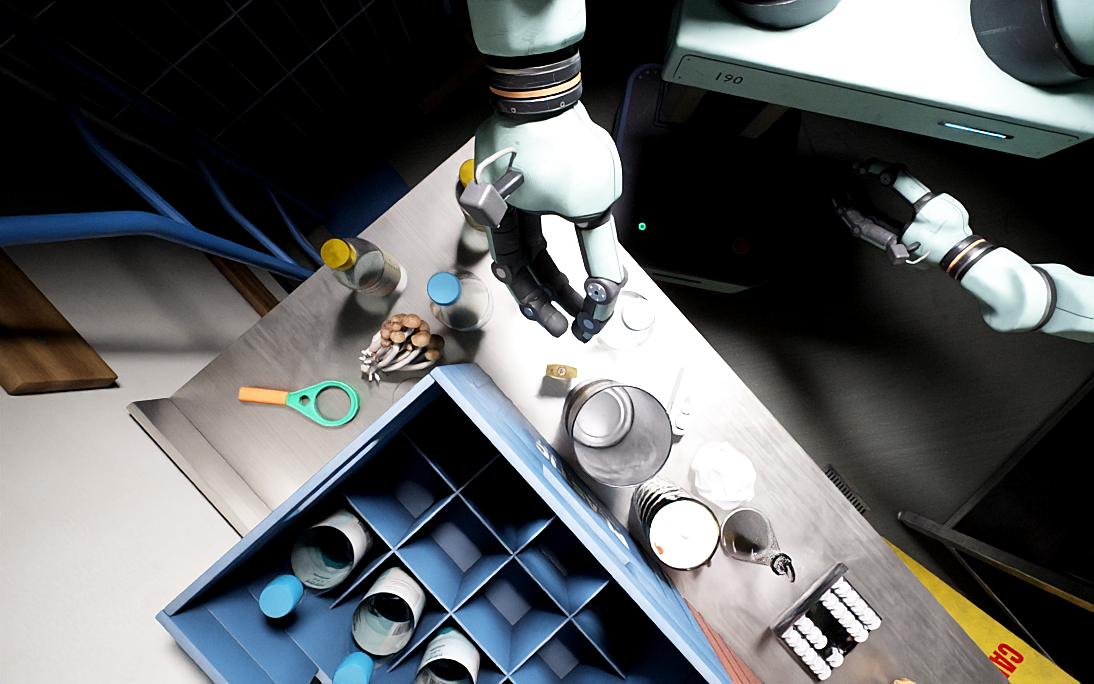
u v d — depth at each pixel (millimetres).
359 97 1409
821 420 1616
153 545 522
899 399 1631
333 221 1548
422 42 1424
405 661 603
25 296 599
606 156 324
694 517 566
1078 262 1676
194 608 431
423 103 1581
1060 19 526
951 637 715
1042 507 1436
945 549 1624
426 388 423
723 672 472
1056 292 612
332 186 1559
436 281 470
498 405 554
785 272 1624
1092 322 574
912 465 1627
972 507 1427
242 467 673
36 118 1001
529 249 435
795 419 1612
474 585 585
